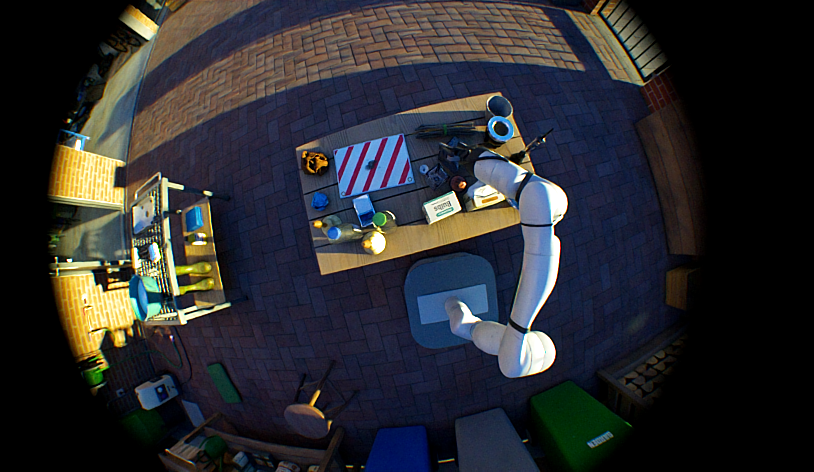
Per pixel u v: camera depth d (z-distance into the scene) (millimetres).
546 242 324
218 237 1661
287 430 1476
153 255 933
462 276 1071
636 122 1112
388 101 1494
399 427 1338
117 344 1519
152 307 895
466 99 798
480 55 1405
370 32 1563
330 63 1594
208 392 1636
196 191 1307
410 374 1360
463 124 744
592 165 1230
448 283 1080
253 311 1572
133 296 919
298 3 1740
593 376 1112
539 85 1320
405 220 810
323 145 877
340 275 1473
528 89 1335
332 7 1656
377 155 833
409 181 808
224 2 2029
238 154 1676
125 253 1989
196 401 1669
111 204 1880
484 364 1285
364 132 854
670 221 989
